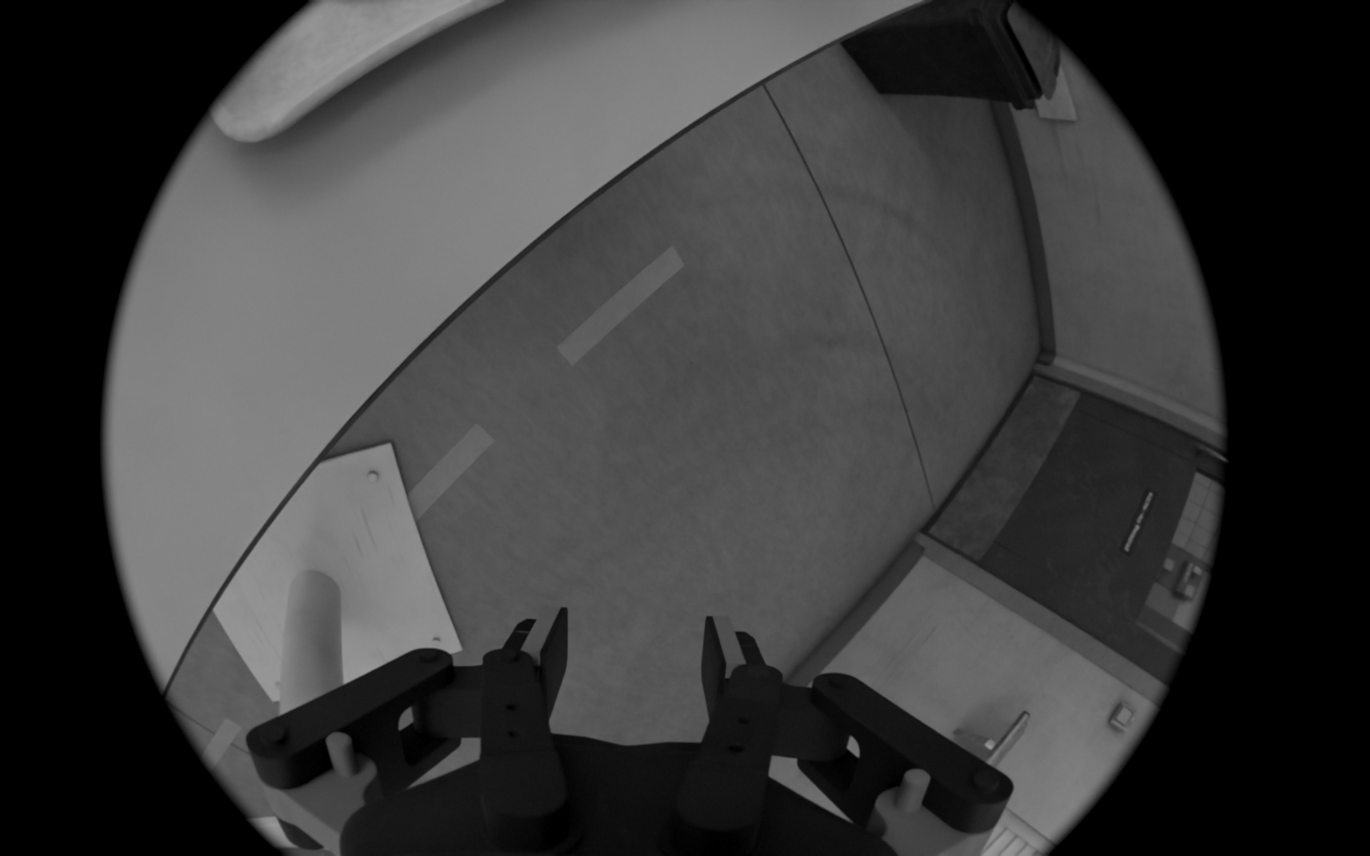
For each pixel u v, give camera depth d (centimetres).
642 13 15.8
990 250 155.8
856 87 106.6
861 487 157.8
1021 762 111.8
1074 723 108.4
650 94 17.4
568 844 5.7
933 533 185.3
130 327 10.7
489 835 5.6
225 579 15.3
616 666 133.1
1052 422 180.4
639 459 113.9
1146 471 140.1
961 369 167.1
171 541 13.6
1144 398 154.5
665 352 107.9
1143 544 126.9
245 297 13.1
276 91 10.5
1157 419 146.0
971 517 179.6
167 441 12.7
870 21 20.4
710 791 6.3
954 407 172.4
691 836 5.6
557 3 14.3
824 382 133.6
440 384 87.9
